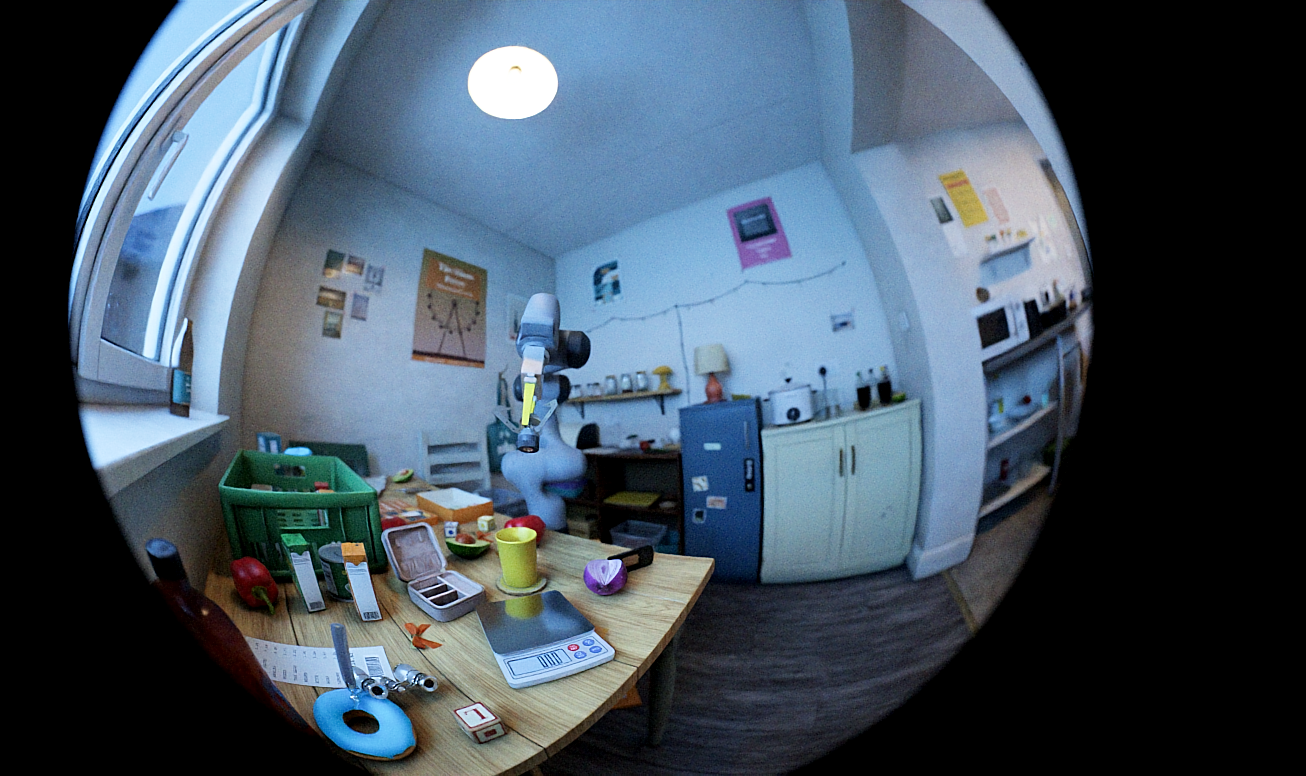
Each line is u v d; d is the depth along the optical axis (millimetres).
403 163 1428
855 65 541
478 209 1953
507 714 98
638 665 179
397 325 1452
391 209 1527
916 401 727
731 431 1247
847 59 552
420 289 1609
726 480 1197
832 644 344
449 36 792
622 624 267
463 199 1829
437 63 902
